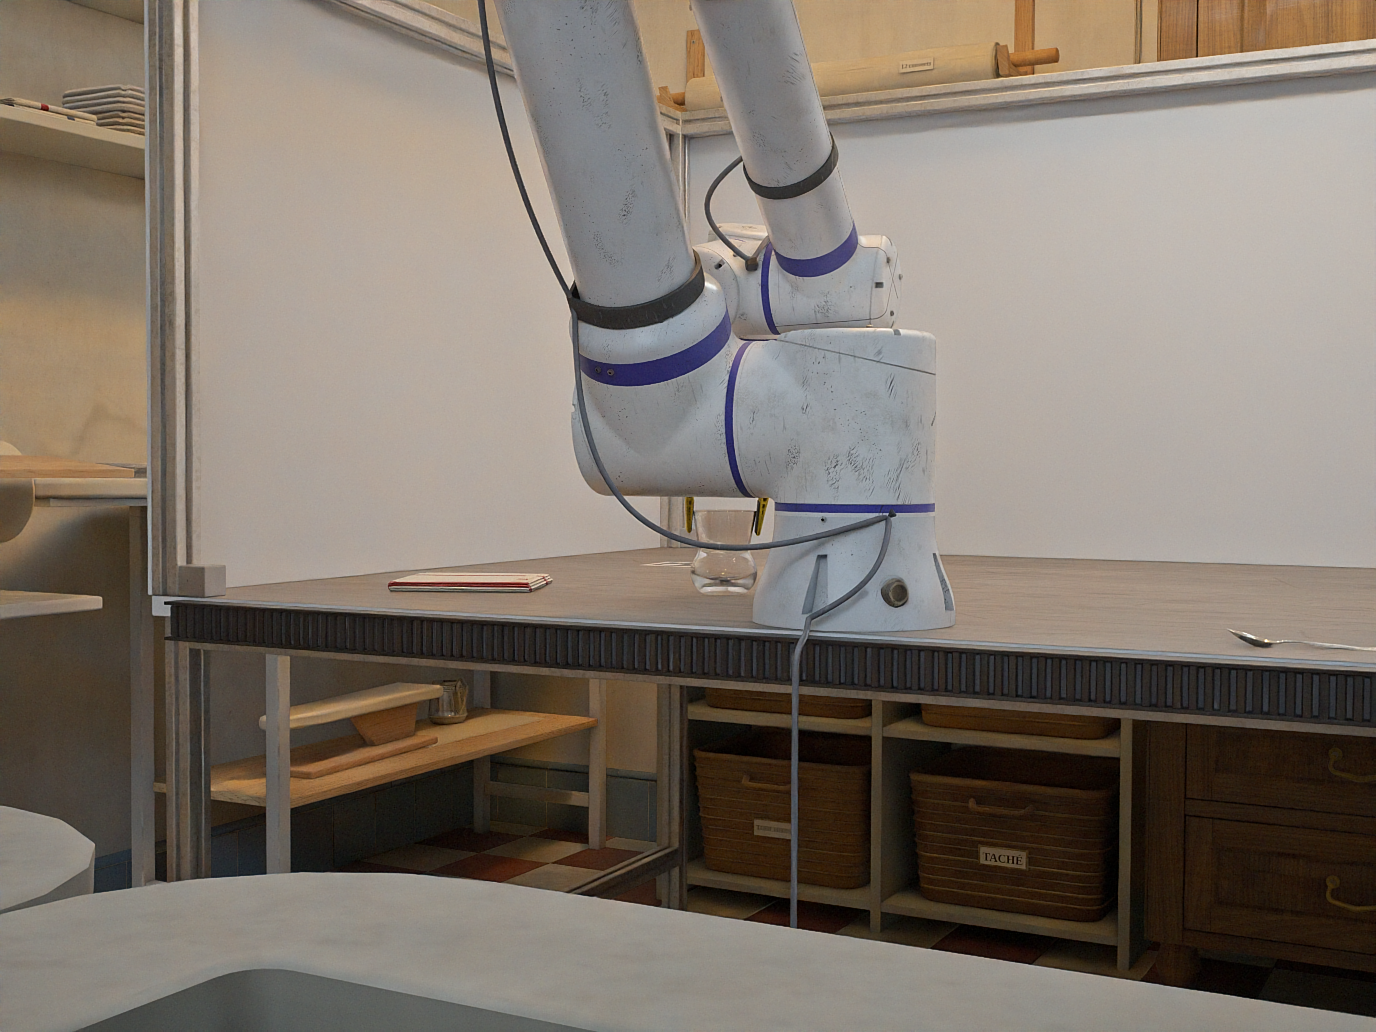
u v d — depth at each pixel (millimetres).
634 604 1774
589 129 1399
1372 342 2466
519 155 2541
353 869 3667
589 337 1537
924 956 160
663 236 1479
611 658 1558
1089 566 2485
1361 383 2474
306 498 2105
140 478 2712
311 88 2098
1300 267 2509
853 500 1511
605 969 156
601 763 3859
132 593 3037
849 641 1443
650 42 3890
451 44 2323
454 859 3765
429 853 3821
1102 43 3378
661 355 1517
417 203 2306
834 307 1636
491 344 2482
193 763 1868
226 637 1777
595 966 156
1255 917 2722
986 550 2750
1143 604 1806
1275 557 2538
